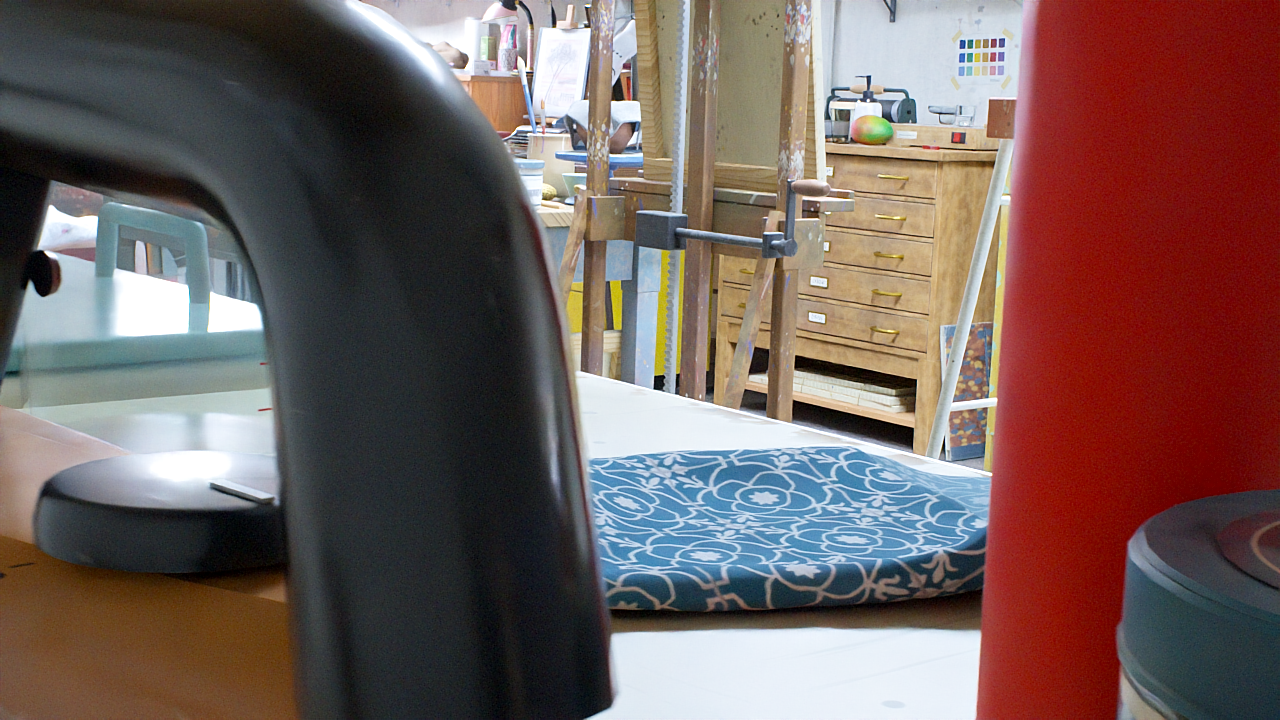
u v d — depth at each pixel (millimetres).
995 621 325
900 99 5758
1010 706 321
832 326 5240
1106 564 304
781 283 2873
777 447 686
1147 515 301
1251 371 297
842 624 462
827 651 439
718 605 462
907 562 474
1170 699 227
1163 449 298
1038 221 308
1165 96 290
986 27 5459
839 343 5226
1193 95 289
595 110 3228
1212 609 221
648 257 3608
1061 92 302
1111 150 296
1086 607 307
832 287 5229
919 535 547
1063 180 303
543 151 3767
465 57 7366
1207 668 221
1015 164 318
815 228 2876
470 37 7485
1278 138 291
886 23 5783
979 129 4960
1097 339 301
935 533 551
